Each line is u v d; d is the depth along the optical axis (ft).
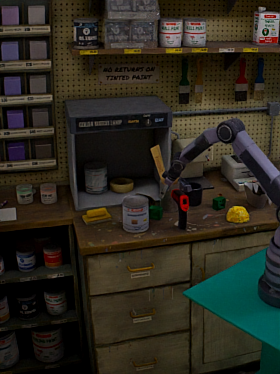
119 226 7.099
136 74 8.226
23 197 7.442
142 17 7.227
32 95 7.493
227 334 7.905
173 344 7.561
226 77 8.878
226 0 8.446
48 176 8.140
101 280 6.747
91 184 7.894
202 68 8.479
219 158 9.308
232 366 8.183
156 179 8.631
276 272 5.986
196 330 7.649
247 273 6.710
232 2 8.266
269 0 8.750
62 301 7.772
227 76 8.880
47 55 7.484
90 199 7.747
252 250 7.580
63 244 8.242
